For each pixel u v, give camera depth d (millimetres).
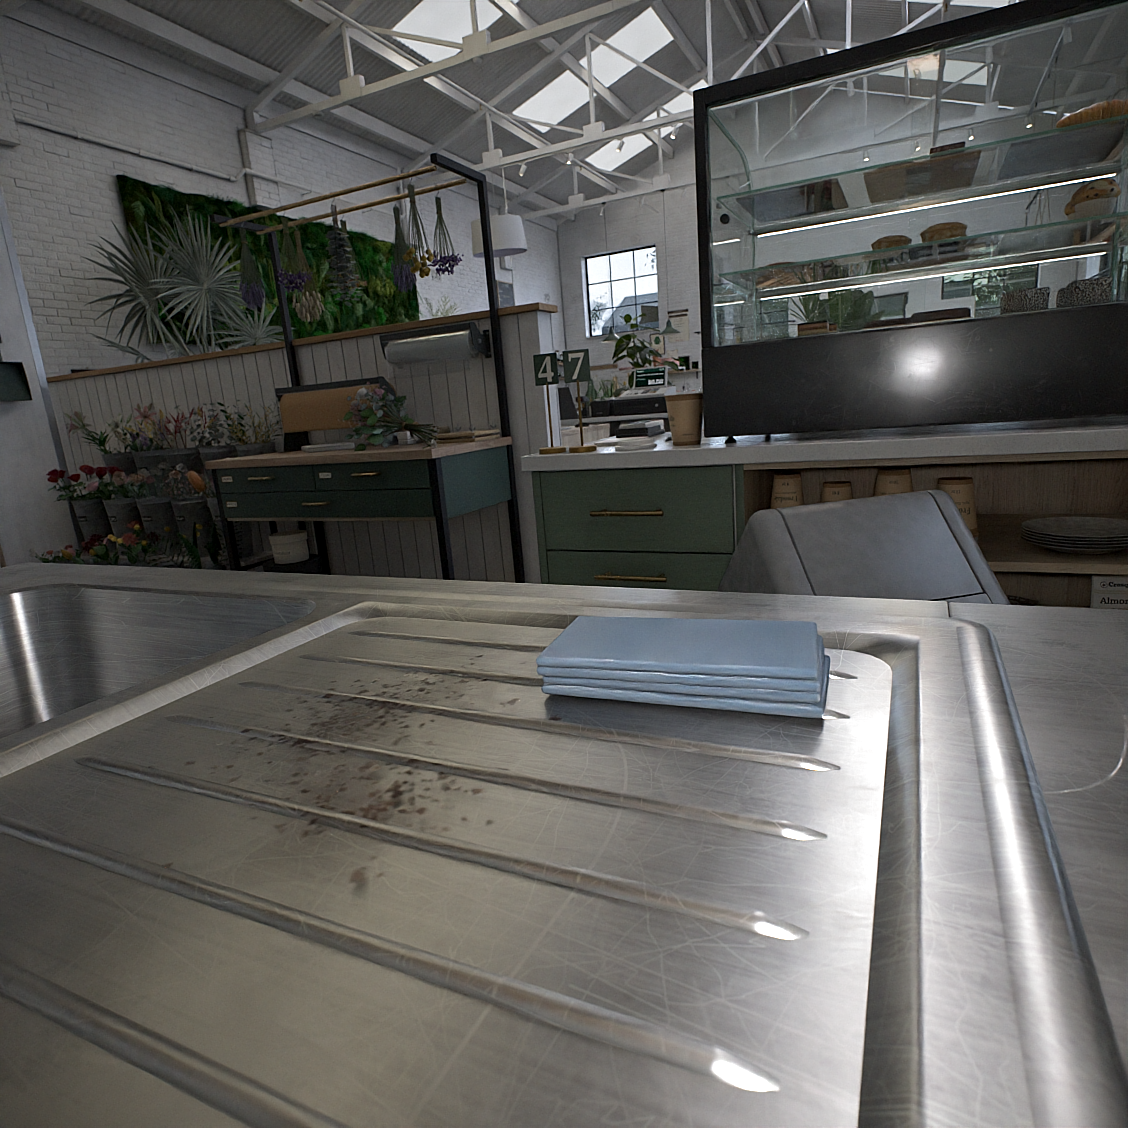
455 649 430
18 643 691
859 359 1360
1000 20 1159
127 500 3933
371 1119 147
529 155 9436
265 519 3208
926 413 1333
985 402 1289
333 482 2965
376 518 2928
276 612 574
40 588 697
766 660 314
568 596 511
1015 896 183
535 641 433
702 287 1458
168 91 7095
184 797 282
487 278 3061
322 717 348
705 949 184
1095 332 1197
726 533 1508
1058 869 192
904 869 200
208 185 7523
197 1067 159
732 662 315
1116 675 313
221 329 6904
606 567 1649
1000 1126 129
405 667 403
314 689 377
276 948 197
